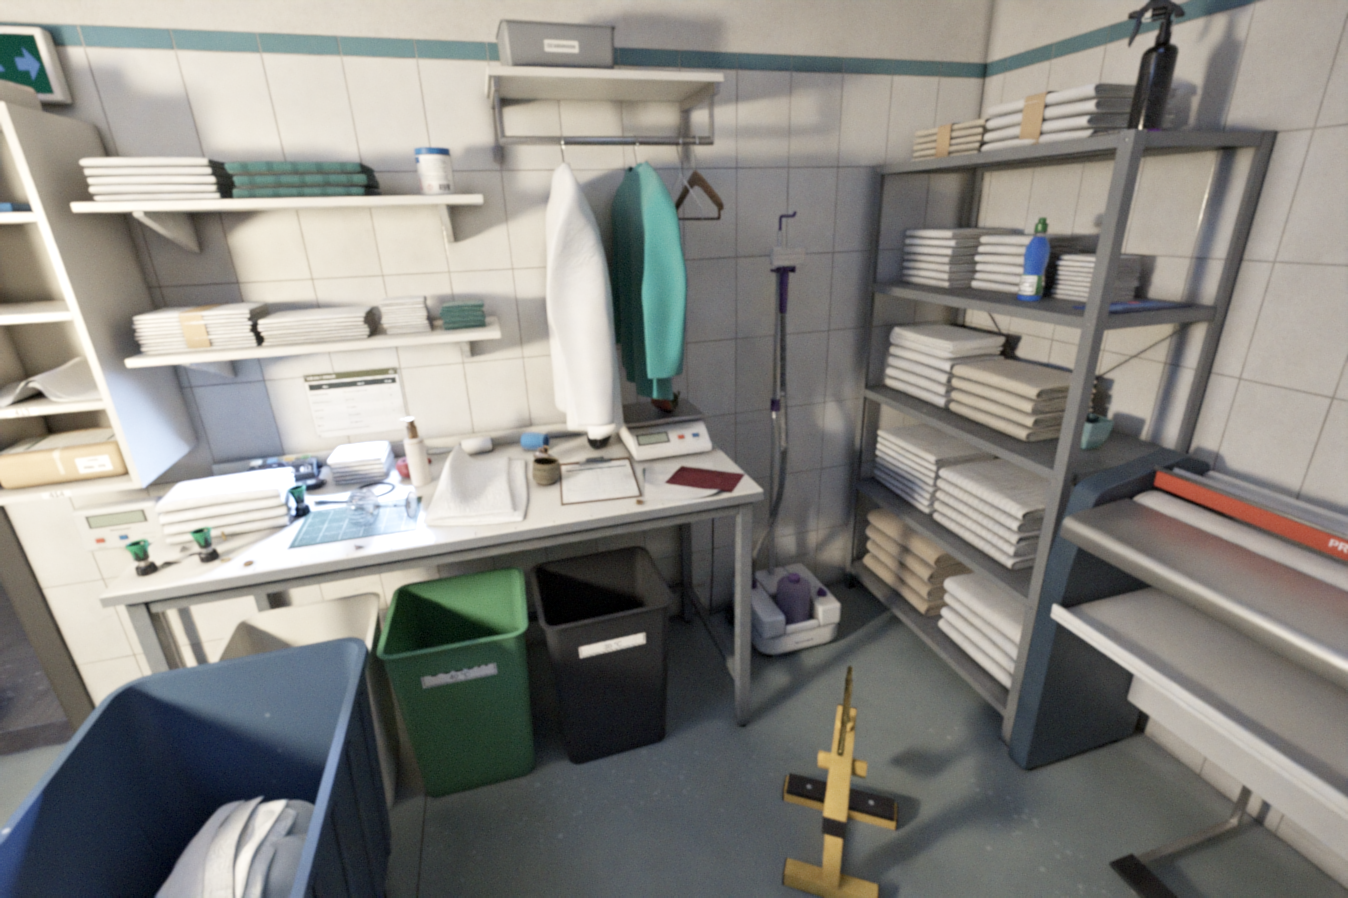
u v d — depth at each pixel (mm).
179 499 1561
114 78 1625
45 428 1811
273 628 1890
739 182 2189
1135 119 1506
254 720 1473
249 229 1817
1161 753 1975
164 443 1764
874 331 2548
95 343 1517
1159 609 1676
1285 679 1420
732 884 1629
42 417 1805
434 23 1785
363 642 1477
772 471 2483
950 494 2257
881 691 2264
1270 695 1376
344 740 1207
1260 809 1742
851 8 2107
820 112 2192
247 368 1933
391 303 1789
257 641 1884
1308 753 1230
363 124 1815
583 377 1708
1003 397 1979
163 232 1621
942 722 2120
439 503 1683
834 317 2473
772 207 2253
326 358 1988
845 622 2647
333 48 1737
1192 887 1588
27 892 1047
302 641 1929
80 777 1203
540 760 2019
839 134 2239
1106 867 1642
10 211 1405
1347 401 1451
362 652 1443
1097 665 1826
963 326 2598
